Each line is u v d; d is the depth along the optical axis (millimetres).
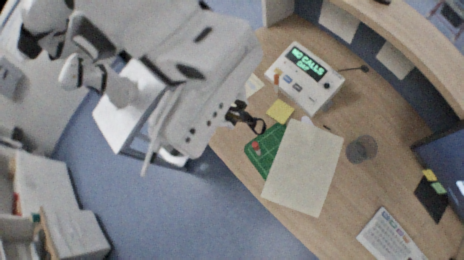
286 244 1264
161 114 183
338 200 609
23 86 520
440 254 541
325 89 624
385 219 573
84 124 1494
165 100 181
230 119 295
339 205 605
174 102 184
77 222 916
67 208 1008
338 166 634
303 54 633
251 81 704
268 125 666
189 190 1348
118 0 71
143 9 91
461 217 482
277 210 603
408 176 623
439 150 440
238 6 1801
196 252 1242
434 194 592
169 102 181
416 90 608
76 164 1384
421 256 531
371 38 607
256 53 264
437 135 422
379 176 625
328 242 578
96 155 1408
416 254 535
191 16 128
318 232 586
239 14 1761
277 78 565
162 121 179
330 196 612
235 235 1278
